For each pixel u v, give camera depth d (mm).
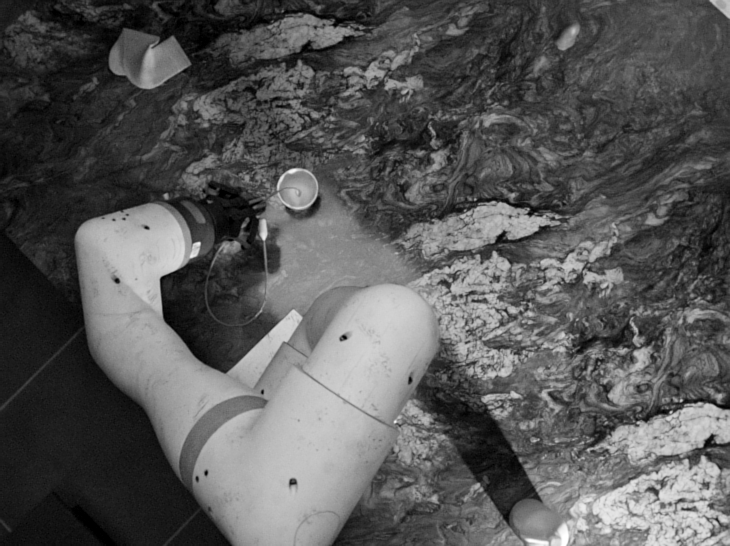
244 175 1306
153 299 935
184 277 1284
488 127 1317
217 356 1267
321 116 1320
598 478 1242
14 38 1338
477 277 1284
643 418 1254
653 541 1229
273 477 599
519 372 1264
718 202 1300
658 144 1313
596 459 1246
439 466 1244
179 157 1311
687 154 1310
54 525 1826
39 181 1305
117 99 1324
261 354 1258
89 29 1340
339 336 635
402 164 1309
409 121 1318
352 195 1302
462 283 1283
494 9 1344
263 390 1020
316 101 1323
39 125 1318
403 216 1297
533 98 1323
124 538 1936
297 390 621
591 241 1291
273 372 1026
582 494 1239
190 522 1940
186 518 1942
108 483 1953
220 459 641
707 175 1306
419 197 1301
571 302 1278
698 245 1290
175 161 1310
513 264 1287
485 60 1332
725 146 1312
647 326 1273
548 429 1252
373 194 1302
